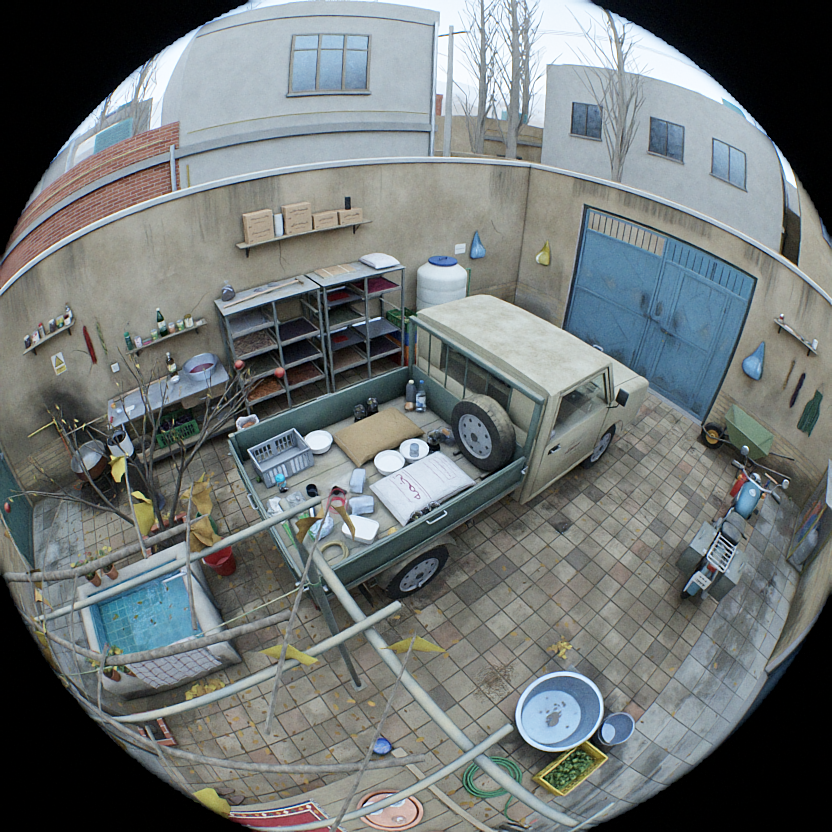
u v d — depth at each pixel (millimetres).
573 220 5518
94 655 632
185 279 3690
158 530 3388
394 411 3635
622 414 3965
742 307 3870
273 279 4371
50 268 2463
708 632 2613
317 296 4279
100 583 2440
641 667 2498
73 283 2783
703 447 4624
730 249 3646
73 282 2778
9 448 2764
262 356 4707
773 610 2541
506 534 3657
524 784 1815
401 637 2853
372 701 2413
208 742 1887
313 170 3887
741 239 3434
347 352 5368
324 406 3497
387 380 3798
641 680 2399
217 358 4102
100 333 3279
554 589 3184
